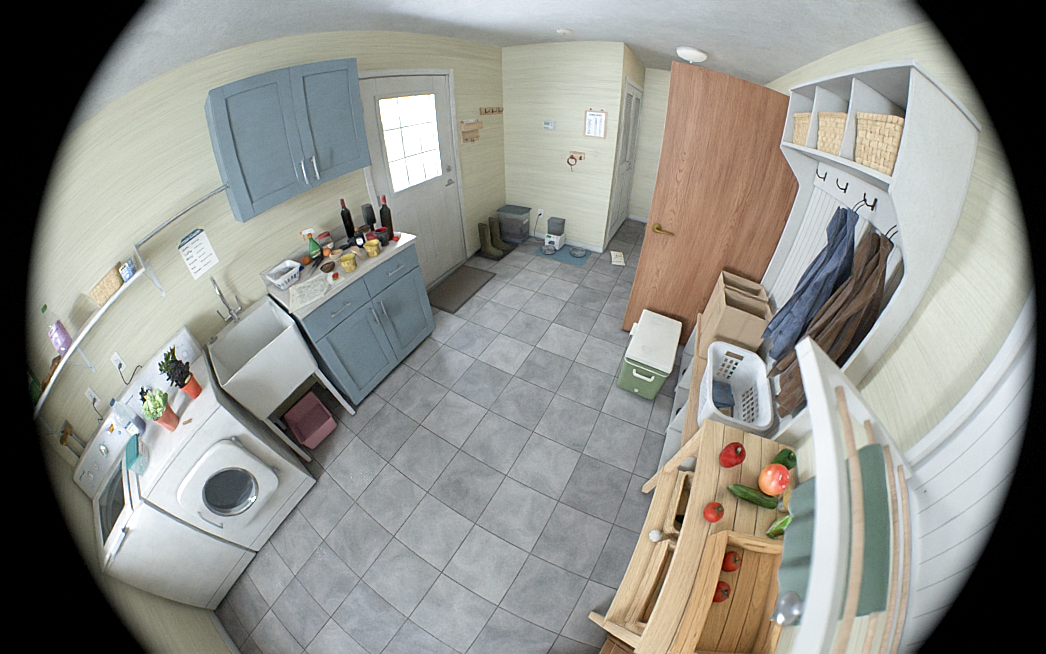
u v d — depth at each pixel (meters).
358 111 1.232
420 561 1.113
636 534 1.231
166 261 0.695
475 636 0.838
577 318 2.525
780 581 0.241
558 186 3.159
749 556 0.526
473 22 1.394
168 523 0.391
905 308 0.342
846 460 0.247
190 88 0.407
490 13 1.236
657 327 1.904
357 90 1.148
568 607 0.964
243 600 0.613
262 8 0.337
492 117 2.715
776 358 0.991
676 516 0.980
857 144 0.375
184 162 0.604
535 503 1.391
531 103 2.625
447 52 1.787
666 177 1.509
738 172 1.292
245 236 1.137
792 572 0.225
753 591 0.439
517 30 1.668
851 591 0.075
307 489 1.274
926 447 0.175
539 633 0.863
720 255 1.669
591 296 2.769
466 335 2.361
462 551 1.178
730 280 1.571
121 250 0.396
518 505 1.382
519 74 2.436
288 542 1.020
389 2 0.801
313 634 0.648
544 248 3.460
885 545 0.097
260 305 1.292
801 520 0.284
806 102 0.736
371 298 1.606
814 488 0.293
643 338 1.824
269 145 0.883
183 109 0.441
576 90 2.336
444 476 1.491
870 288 0.466
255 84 0.633
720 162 1.307
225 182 0.827
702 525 0.639
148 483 0.351
